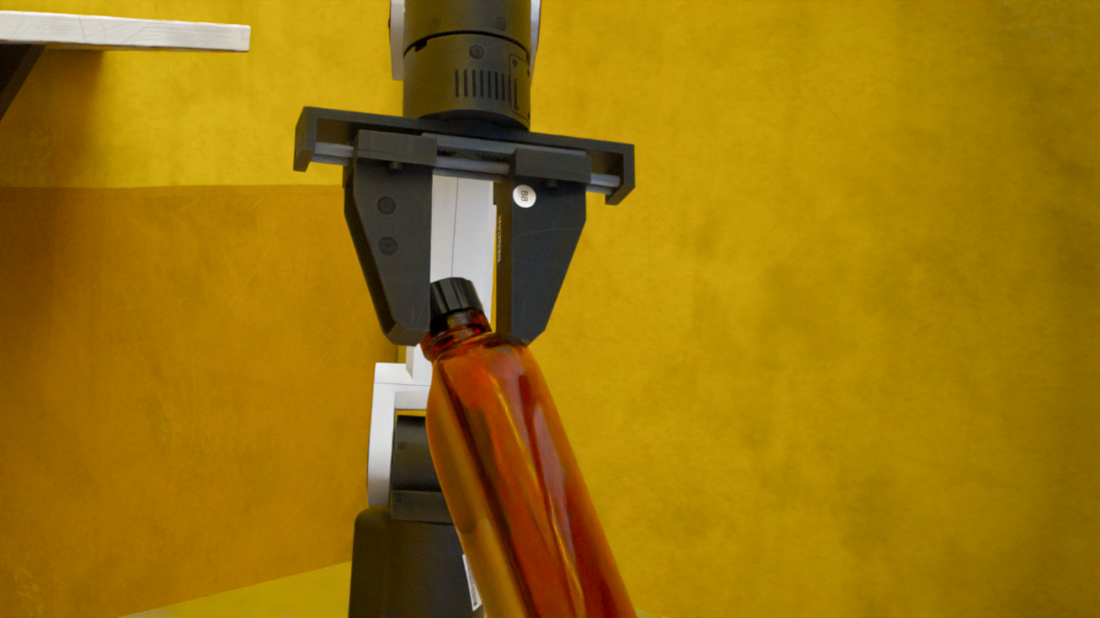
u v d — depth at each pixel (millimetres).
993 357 1375
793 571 1553
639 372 1683
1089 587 1316
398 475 996
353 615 1049
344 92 1844
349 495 1948
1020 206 1343
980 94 1363
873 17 1438
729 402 1598
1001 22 1340
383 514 1032
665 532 1672
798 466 1541
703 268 1610
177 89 1686
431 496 994
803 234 1517
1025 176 1337
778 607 1569
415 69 692
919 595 1447
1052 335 1330
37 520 1650
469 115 679
